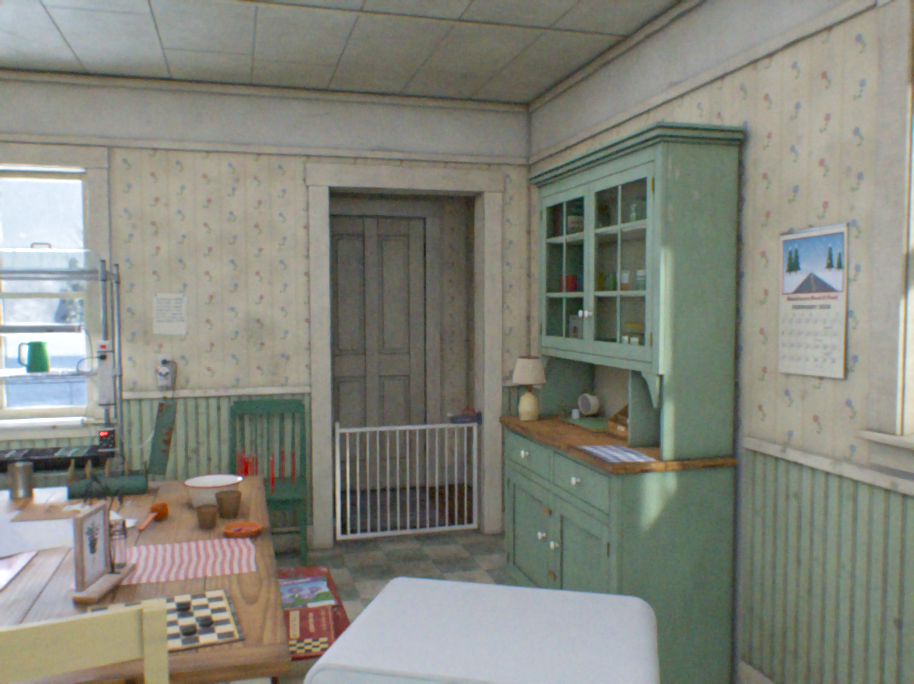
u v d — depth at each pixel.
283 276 4.351
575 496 2.993
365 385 5.810
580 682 1.106
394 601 1.406
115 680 1.386
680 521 2.730
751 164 2.691
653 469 2.673
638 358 2.823
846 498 2.287
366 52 3.684
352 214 5.695
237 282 4.288
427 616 1.339
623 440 3.109
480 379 4.733
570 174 3.342
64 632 1.142
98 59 3.778
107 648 1.170
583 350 3.270
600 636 1.257
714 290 2.727
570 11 3.171
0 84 3.933
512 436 3.661
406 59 3.796
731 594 2.802
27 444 4.049
